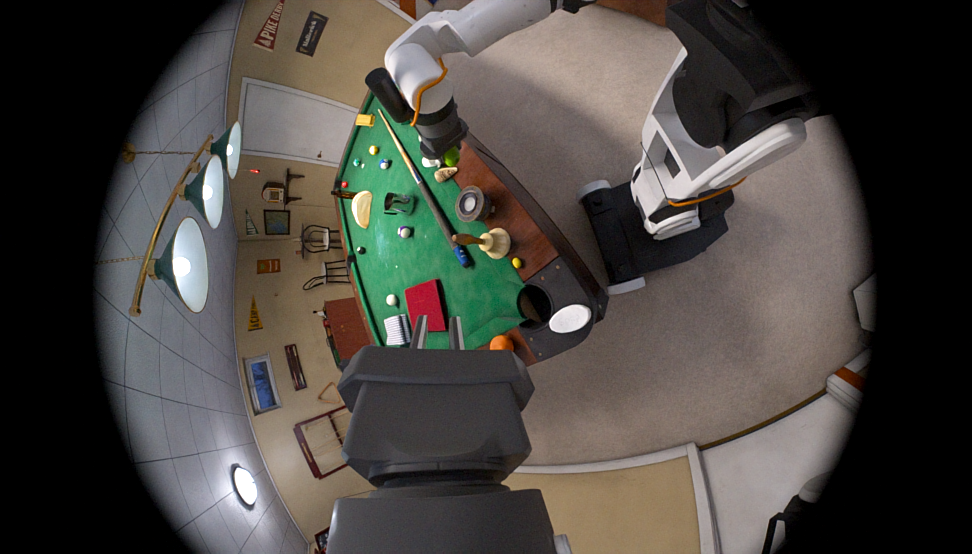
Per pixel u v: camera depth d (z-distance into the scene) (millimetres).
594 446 1127
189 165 287
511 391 97
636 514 555
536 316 640
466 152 536
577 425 1206
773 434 340
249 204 1730
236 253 1875
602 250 865
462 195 492
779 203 364
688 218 330
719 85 62
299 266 2659
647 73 603
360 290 1231
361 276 1296
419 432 69
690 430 726
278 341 1957
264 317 1936
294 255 2663
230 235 1626
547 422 1359
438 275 742
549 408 1339
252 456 958
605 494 803
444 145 361
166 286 425
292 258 2616
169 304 445
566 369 1235
